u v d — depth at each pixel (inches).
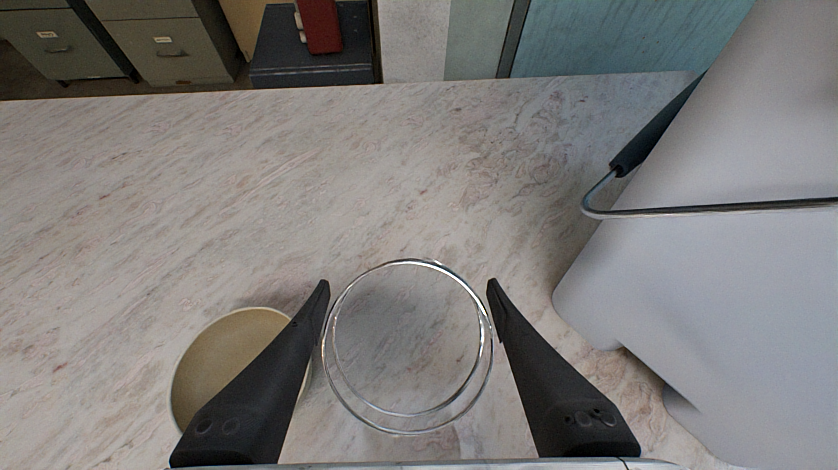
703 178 6.02
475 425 11.16
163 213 15.47
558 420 3.74
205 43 67.54
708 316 7.73
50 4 59.53
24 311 12.90
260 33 36.51
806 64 4.26
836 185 4.72
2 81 74.73
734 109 5.12
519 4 21.49
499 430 11.09
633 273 8.72
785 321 6.43
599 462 3.01
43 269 13.86
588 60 25.67
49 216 15.26
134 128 18.45
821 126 4.49
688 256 7.19
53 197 15.83
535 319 13.13
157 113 19.15
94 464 10.39
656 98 20.81
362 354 12.30
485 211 15.89
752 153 5.24
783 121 4.75
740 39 4.90
